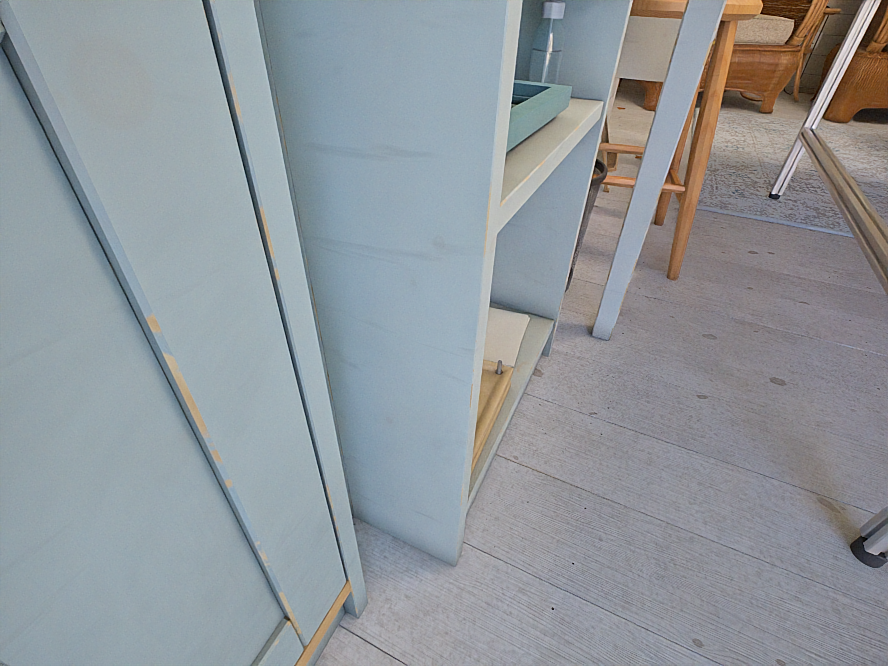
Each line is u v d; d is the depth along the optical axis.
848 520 0.545
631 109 2.416
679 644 0.435
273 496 0.244
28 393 0.127
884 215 1.316
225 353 0.182
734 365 0.767
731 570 0.492
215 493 0.210
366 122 0.234
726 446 0.628
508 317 0.713
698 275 1.009
